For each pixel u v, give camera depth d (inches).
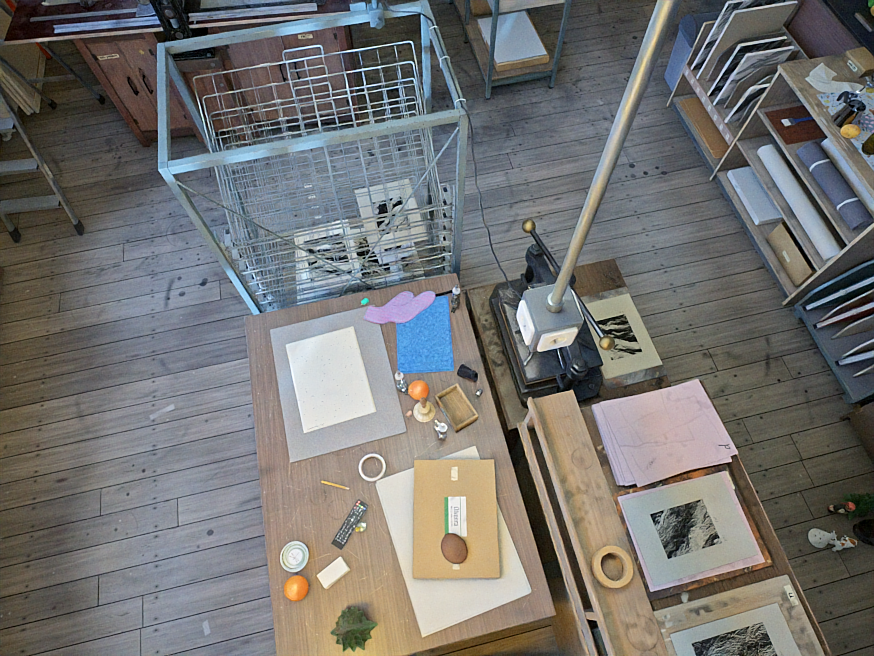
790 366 123.62
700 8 178.58
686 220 141.53
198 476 114.31
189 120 147.91
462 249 138.29
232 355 126.23
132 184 148.65
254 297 93.99
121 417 120.03
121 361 125.86
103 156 153.19
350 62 139.84
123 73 133.77
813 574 104.88
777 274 130.23
